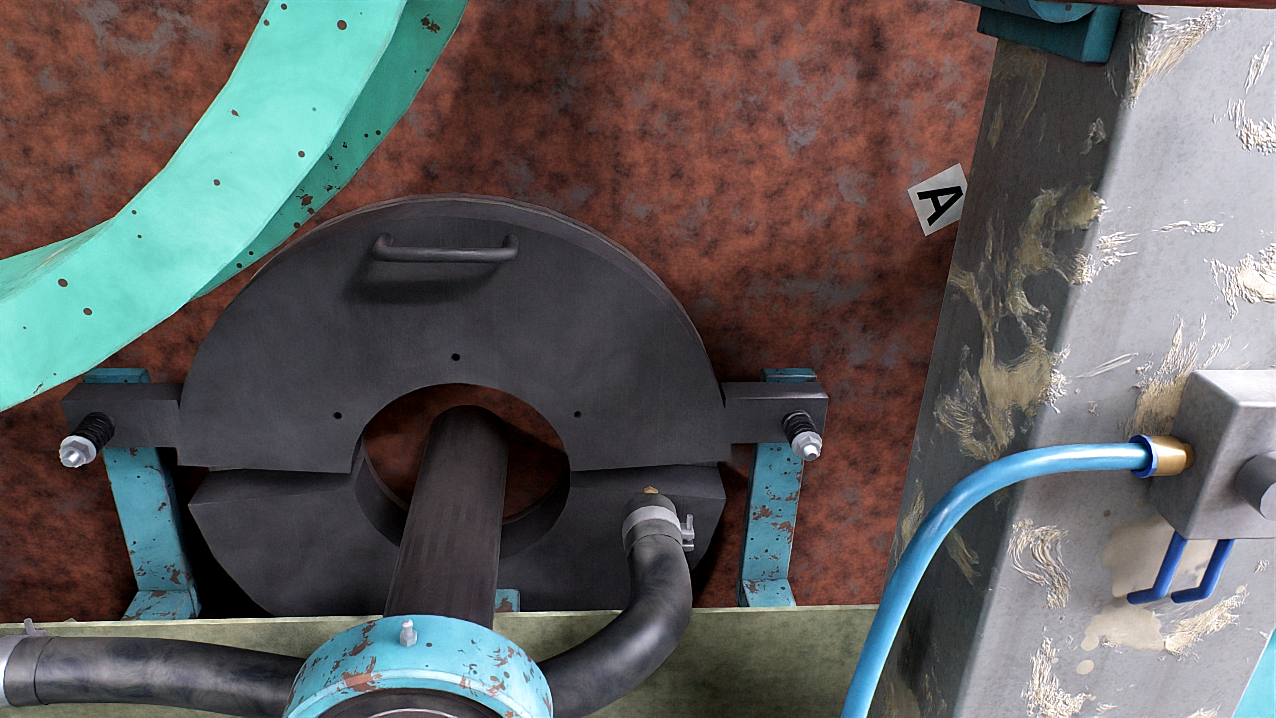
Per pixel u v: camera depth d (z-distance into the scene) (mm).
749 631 835
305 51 440
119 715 825
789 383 834
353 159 623
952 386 619
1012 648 590
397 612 617
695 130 761
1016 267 533
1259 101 435
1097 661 601
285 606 873
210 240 479
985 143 572
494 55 723
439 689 509
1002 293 550
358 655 519
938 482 642
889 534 974
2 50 695
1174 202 456
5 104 712
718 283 826
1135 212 457
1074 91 474
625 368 783
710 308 837
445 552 666
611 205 786
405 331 752
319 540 841
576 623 815
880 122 770
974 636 587
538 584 883
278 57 441
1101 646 595
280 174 466
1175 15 414
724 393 811
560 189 776
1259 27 419
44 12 685
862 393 891
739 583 947
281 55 441
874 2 725
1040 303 507
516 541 882
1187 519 502
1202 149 444
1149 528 552
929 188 799
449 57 721
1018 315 531
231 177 465
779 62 741
